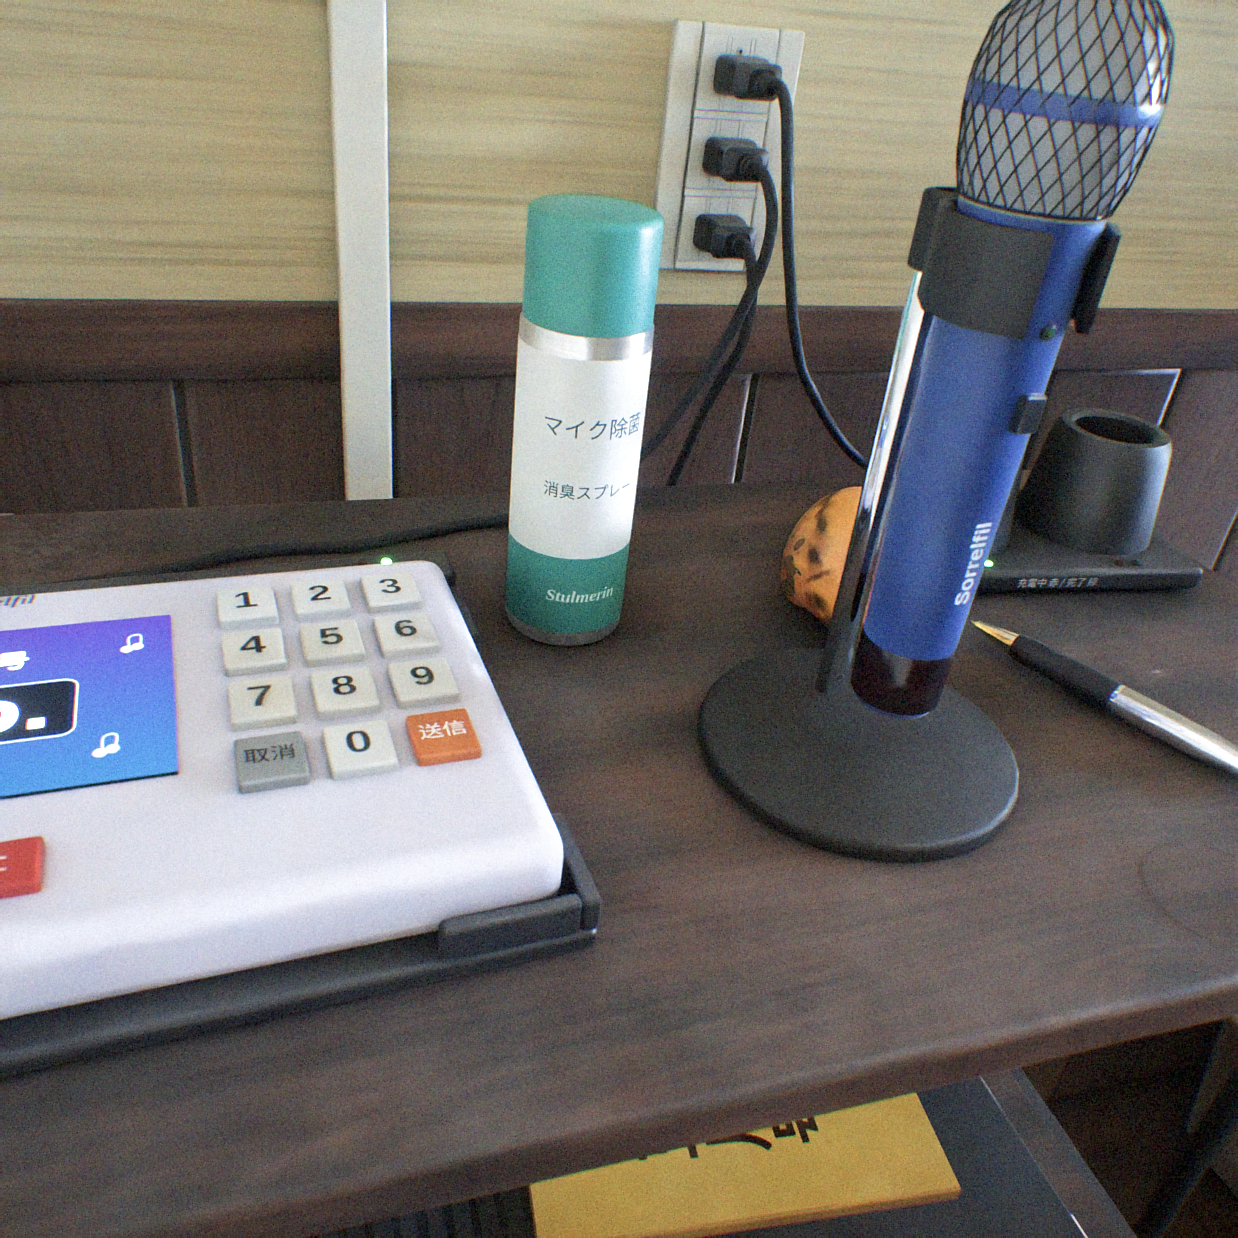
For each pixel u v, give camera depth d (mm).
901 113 597
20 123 481
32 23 464
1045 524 573
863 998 328
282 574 423
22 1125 269
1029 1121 731
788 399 673
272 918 289
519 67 528
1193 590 576
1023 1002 332
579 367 405
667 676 461
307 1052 294
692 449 615
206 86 494
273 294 551
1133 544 566
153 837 299
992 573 538
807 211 611
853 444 705
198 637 381
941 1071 320
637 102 553
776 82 511
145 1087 281
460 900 309
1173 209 681
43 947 270
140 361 542
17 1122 270
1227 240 706
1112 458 545
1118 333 711
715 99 556
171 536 520
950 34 582
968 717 439
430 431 615
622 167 568
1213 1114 874
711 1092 296
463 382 605
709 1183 530
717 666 471
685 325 618
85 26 470
